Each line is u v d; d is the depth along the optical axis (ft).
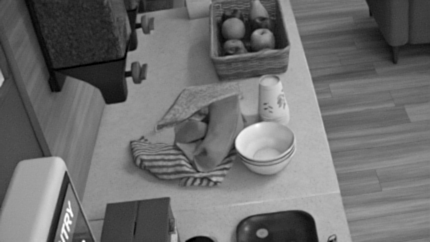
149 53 6.541
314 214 4.247
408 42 11.671
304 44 12.192
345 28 12.484
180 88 5.867
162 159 4.790
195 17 7.025
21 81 3.820
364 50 11.666
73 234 2.128
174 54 6.433
